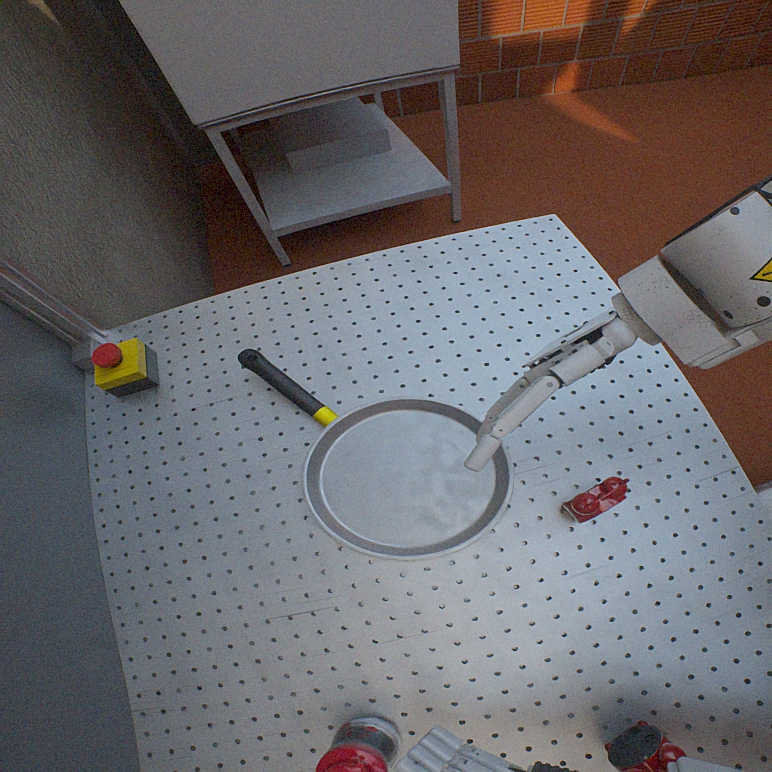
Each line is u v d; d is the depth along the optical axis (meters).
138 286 1.034
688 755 0.354
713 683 0.380
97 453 0.586
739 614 0.410
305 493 0.514
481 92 2.053
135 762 0.396
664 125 1.921
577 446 0.532
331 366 0.605
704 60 2.039
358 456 0.542
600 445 0.517
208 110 0.979
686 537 0.455
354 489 0.525
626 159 1.807
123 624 0.480
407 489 0.518
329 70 0.962
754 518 0.452
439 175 1.525
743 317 0.254
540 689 0.402
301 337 0.631
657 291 0.274
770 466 1.152
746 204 0.224
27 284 0.523
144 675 0.445
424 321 0.621
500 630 0.437
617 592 0.439
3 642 0.335
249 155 1.736
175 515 0.535
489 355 0.587
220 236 1.822
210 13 0.766
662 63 2.020
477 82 1.986
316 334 0.639
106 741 0.378
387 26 0.883
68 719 0.355
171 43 0.799
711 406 1.260
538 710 0.392
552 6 1.653
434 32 0.921
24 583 0.387
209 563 0.503
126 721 0.412
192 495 0.544
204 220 1.872
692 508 0.469
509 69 1.939
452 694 0.410
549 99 2.103
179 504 0.541
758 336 0.251
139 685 0.439
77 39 1.053
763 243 0.225
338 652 0.443
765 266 0.228
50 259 0.697
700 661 0.392
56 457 0.521
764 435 1.196
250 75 0.921
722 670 0.384
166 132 1.676
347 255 1.679
